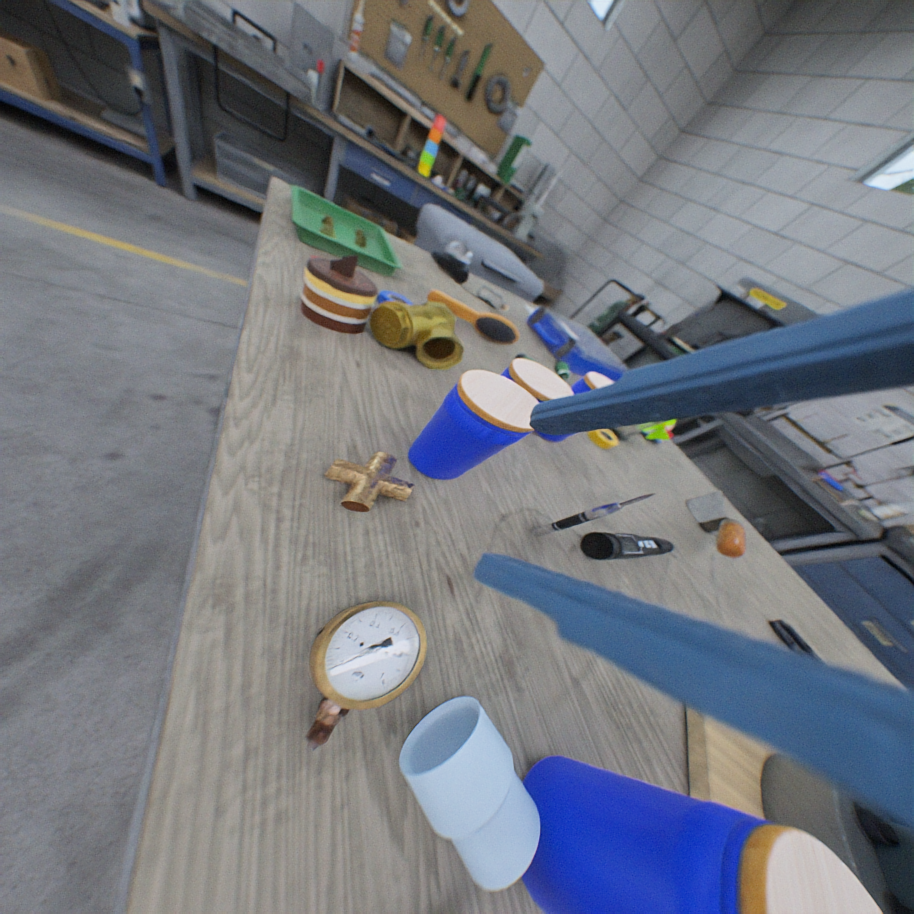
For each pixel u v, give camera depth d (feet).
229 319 4.546
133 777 1.729
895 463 5.145
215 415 3.423
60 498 2.351
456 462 0.891
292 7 5.551
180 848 0.385
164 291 4.289
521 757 0.623
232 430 0.790
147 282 4.246
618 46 6.766
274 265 1.443
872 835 0.665
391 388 1.245
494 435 0.747
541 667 0.770
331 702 0.504
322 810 0.458
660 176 8.823
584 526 1.258
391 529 0.823
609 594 0.203
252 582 0.600
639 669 0.165
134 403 3.086
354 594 0.674
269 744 0.475
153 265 4.525
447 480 1.050
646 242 9.028
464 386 0.714
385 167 6.433
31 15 5.141
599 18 6.500
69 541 2.222
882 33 5.637
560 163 8.547
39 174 4.637
